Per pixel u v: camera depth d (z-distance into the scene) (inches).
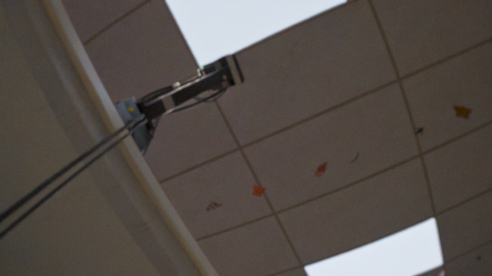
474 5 66.13
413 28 70.74
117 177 13.66
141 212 14.27
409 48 72.61
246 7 73.45
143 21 77.25
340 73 77.01
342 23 72.64
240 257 100.52
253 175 89.23
